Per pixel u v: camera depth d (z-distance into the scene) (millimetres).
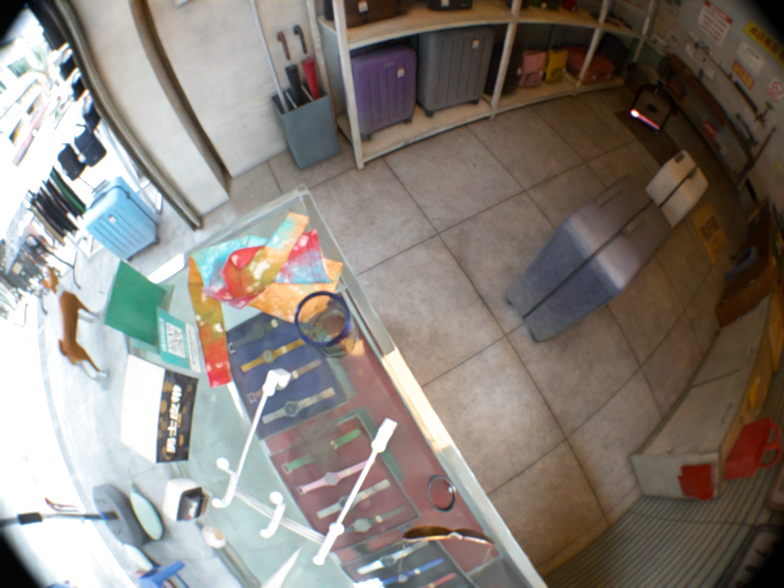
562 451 1347
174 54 951
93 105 733
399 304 1613
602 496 1233
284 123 1523
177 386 479
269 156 1930
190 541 1145
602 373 1467
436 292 1630
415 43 1475
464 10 1217
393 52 1352
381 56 1340
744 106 1009
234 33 1065
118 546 943
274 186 1865
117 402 1415
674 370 1436
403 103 1677
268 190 1856
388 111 1676
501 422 1415
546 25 1795
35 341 1501
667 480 944
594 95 2226
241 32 1083
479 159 1908
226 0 851
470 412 1436
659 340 1506
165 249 1748
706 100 1592
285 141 1897
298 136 1647
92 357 1503
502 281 1644
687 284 1618
